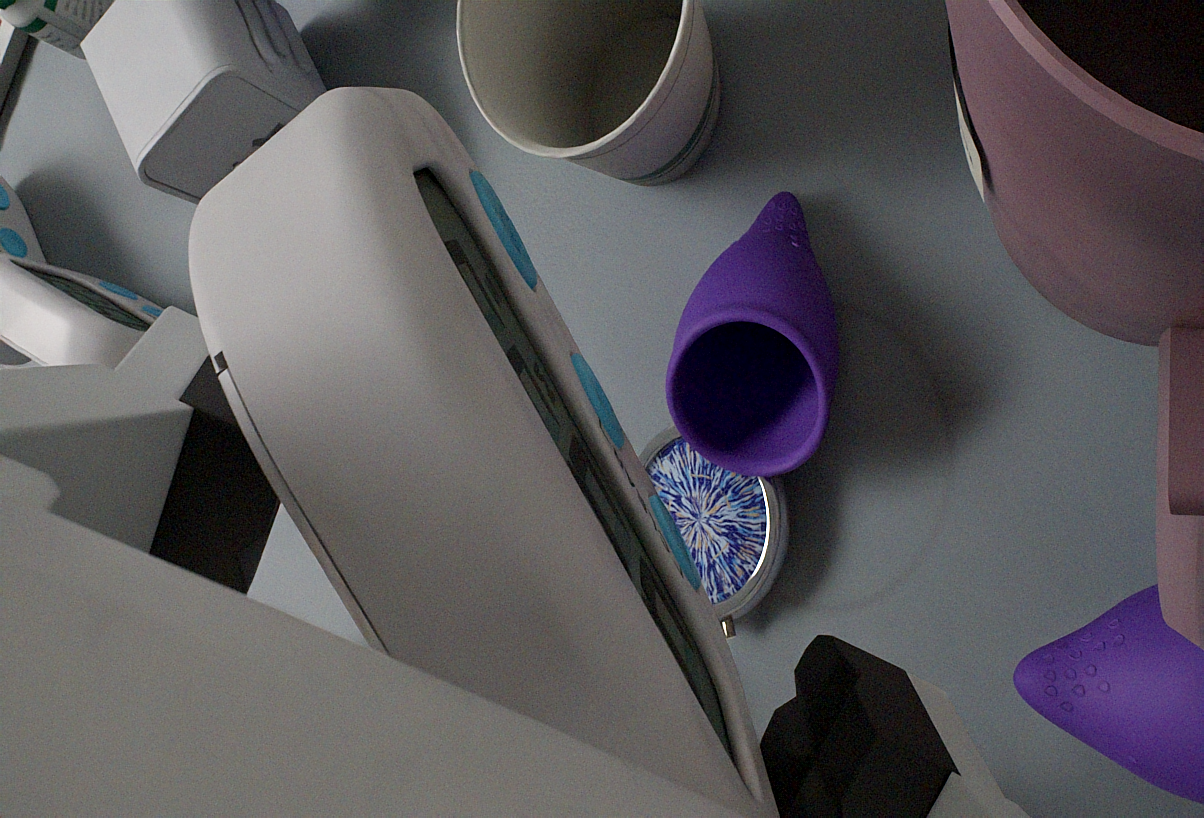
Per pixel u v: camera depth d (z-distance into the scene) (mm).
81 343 327
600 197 337
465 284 85
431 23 365
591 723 81
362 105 86
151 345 88
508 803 50
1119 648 246
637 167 296
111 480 79
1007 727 283
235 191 84
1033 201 195
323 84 372
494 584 79
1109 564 276
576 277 338
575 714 81
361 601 79
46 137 430
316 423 76
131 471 80
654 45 329
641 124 266
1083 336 282
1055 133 152
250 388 77
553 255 342
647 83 329
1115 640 248
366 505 77
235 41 324
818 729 110
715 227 322
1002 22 138
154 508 85
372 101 89
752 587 294
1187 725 233
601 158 276
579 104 329
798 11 317
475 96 274
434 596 79
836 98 311
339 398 76
